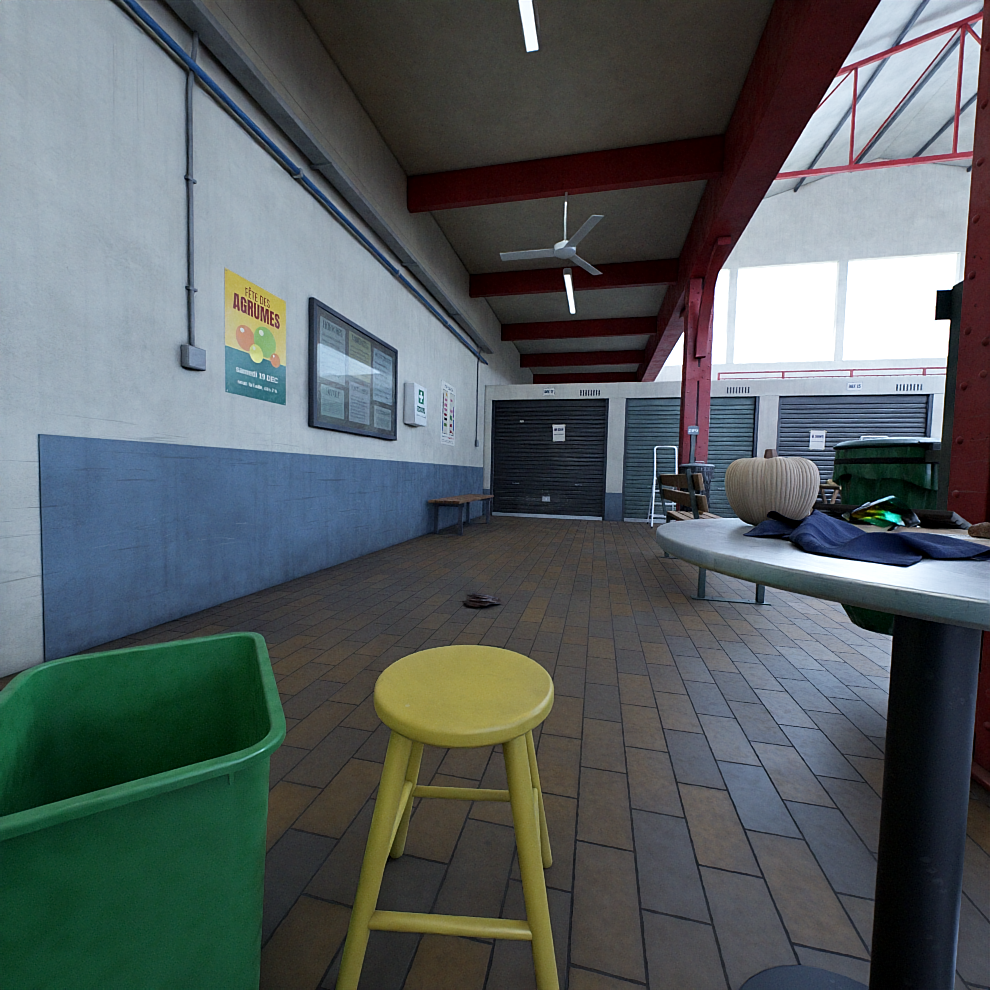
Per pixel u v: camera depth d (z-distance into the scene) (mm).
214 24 2186
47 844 376
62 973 388
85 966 397
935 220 12768
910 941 488
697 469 5032
